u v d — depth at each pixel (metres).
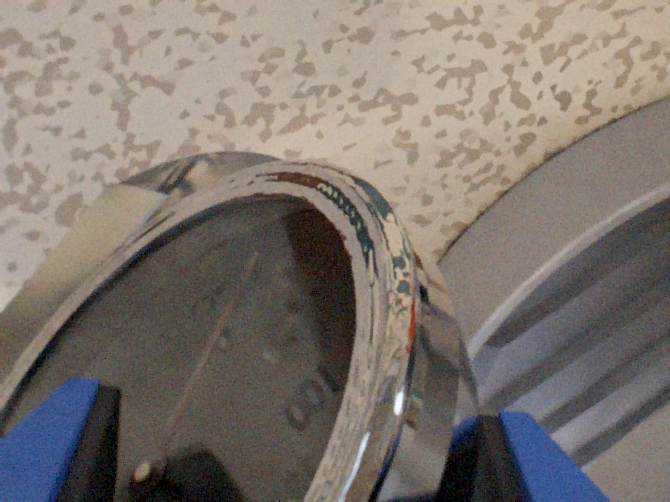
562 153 0.275
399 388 0.126
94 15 0.231
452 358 0.135
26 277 0.254
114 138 0.245
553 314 0.289
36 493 0.114
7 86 0.233
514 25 0.258
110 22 0.233
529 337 0.291
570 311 0.290
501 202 0.276
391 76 0.255
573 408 0.310
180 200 0.171
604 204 0.263
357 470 0.121
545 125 0.272
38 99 0.236
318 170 0.154
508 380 0.300
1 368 0.178
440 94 0.261
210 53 0.241
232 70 0.245
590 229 0.261
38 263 0.253
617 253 0.289
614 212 0.261
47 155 0.242
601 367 0.307
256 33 0.242
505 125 0.269
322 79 0.251
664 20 0.267
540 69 0.265
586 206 0.265
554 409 0.310
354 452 0.122
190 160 0.183
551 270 0.263
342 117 0.257
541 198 0.271
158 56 0.239
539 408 0.304
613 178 0.266
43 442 0.125
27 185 0.244
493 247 0.272
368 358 0.129
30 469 0.119
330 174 0.152
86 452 0.127
